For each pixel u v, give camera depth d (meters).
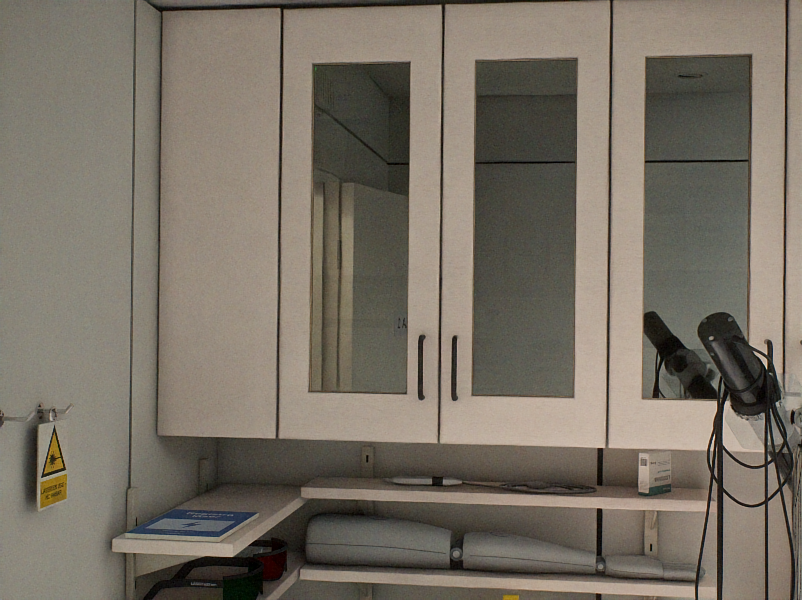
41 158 1.490
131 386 1.812
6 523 1.406
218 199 1.904
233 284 1.900
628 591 1.997
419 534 2.080
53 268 1.528
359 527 2.091
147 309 1.875
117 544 1.699
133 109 1.815
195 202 1.910
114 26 1.726
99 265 1.679
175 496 2.019
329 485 2.104
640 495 2.028
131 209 1.801
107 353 1.712
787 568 2.103
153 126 1.894
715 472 2.123
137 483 1.838
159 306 1.918
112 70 1.720
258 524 1.824
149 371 1.886
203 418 1.906
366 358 1.944
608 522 2.151
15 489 1.428
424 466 2.202
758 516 2.111
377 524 2.094
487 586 2.032
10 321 1.411
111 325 1.726
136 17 1.815
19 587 1.441
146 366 1.873
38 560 1.493
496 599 2.180
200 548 1.680
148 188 1.874
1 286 1.388
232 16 1.903
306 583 2.234
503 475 2.180
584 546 2.157
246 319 1.896
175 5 1.914
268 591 1.915
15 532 1.429
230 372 1.899
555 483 2.130
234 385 1.898
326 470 2.229
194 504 2.002
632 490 2.083
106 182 1.702
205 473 2.146
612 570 2.030
